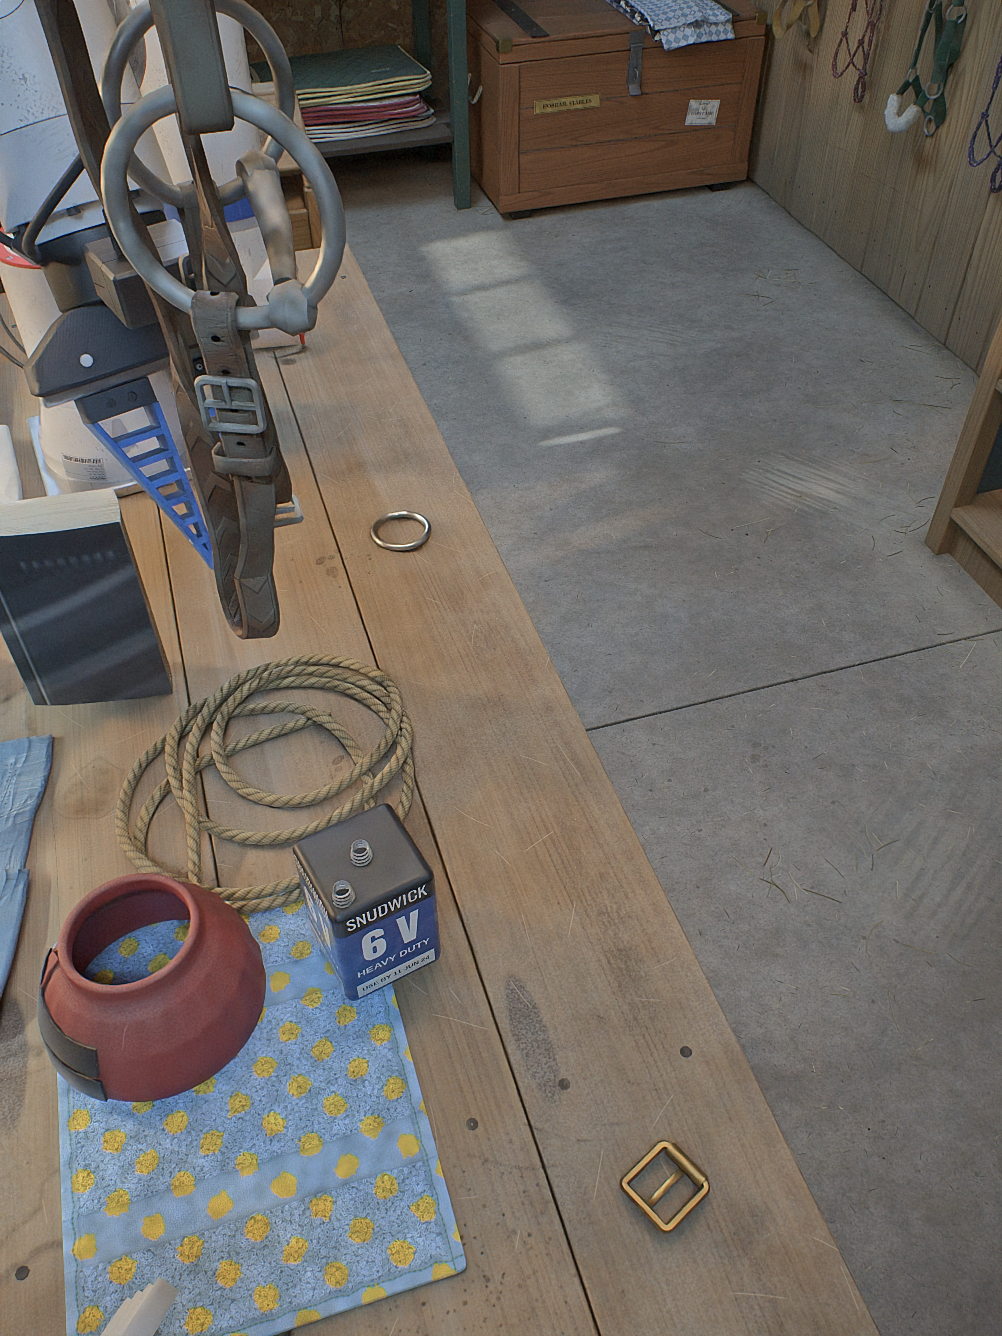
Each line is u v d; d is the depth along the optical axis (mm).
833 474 2460
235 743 853
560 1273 599
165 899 725
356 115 3224
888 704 1975
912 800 1825
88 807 822
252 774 843
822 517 2353
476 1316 585
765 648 2077
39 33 458
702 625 2122
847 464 2487
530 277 3126
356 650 937
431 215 3416
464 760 852
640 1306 588
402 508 1074
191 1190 626
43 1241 613
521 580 2217
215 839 801
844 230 3141
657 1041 692
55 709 892
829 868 1733
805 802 1824
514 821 811
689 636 2101
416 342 2877
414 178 3615
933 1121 1456
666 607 2158
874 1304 1306
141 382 529
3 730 876
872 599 2171
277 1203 621
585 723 1949
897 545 2286
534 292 3063
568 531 2325
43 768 842
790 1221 617
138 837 792
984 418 2032
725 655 2065
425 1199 622
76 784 838
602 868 782
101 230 493
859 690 2000
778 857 1748
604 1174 636
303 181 1602
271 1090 666
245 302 390
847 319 2946
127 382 536
